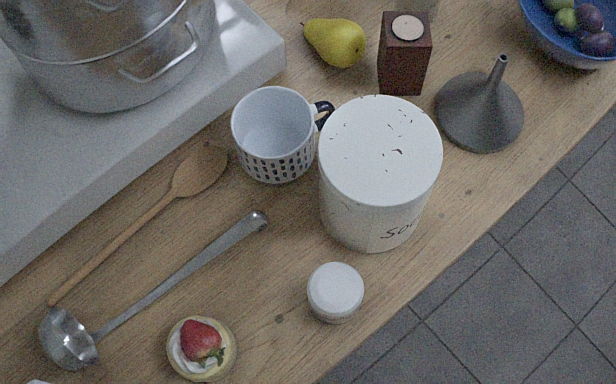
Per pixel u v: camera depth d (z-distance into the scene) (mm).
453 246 756
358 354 1548
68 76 647
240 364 709
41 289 747
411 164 621
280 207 781
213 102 780
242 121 771
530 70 849
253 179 789
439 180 789
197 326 665
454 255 752
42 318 664
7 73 780
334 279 682
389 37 733
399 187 612
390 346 1553
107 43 607
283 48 797
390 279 743
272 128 814
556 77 844
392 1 897
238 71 768
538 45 809
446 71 849
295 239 765
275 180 768
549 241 1643
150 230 773
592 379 1495
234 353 695
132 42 625
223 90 775
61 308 701
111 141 734
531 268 1617
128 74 640
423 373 1524
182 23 666
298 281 745
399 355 1544
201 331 659
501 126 776
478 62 854
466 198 779
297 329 723
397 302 732
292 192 788
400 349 1550
